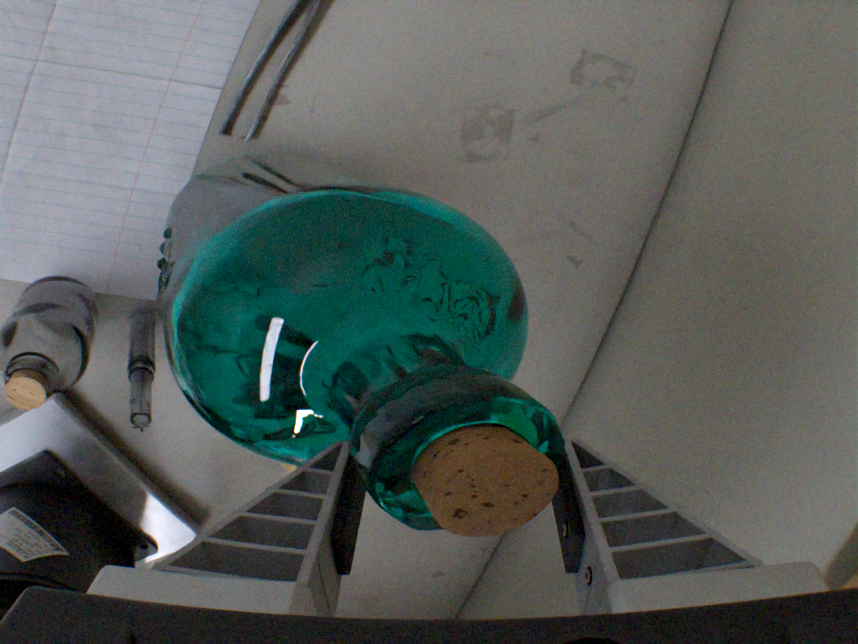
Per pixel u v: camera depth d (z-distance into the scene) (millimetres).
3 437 301
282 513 115
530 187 350
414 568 437
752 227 317
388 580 435
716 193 342
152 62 267
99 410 327
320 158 311
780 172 303
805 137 290
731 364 315
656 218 383
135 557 348
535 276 372
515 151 339
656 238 381
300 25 281
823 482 252
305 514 114
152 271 308
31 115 259
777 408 284
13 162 265
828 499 247
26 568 244
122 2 250
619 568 94
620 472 117
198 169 296
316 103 299
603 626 59
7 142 260
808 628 53
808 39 289
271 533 106
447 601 463
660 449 345
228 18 268
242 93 282
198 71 275
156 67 269
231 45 275
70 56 253
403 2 289
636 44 332
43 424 305
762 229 311
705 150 353
